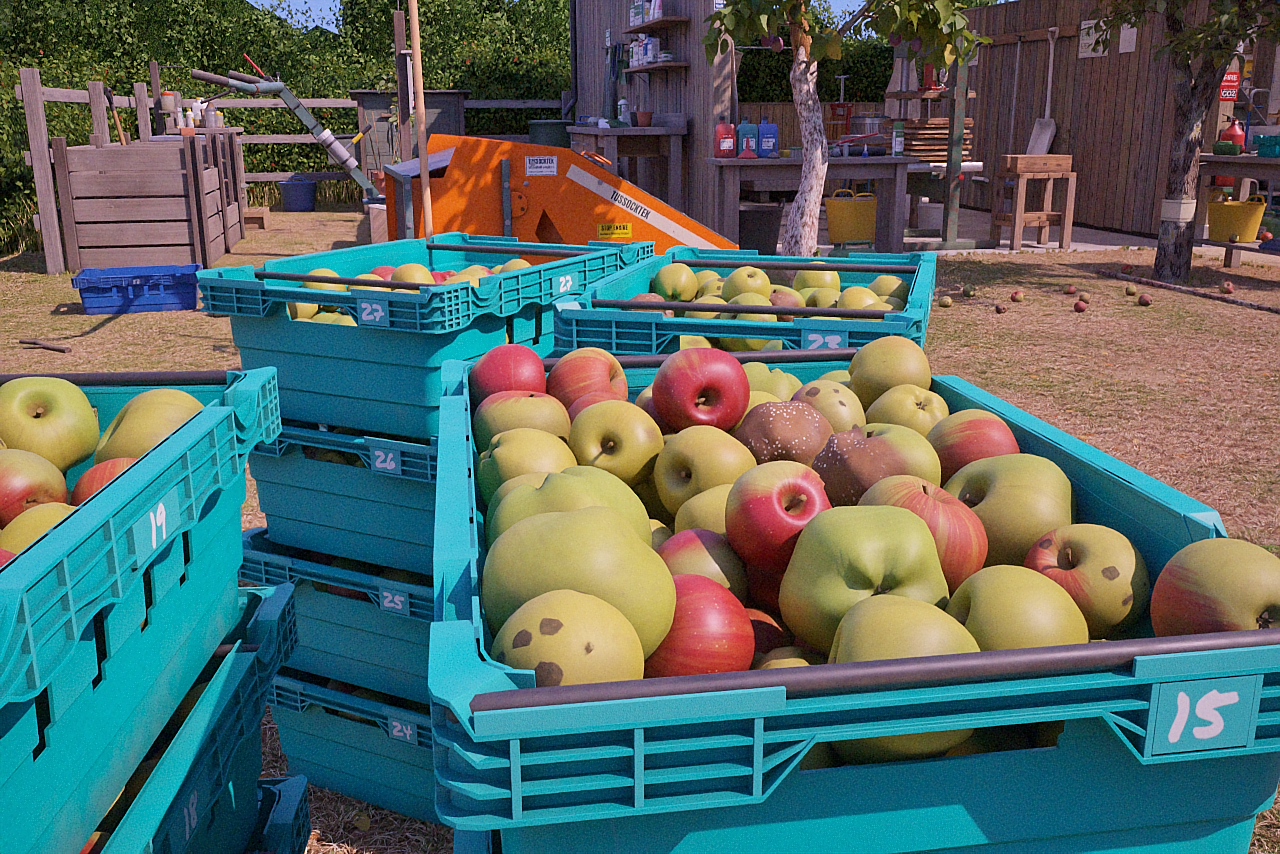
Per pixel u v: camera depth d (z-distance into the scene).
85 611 0.573
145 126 10.197
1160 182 8.961
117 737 0.687
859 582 0.543
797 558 0.568
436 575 0.527
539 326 1.624
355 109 12.972
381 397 1.462
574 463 0.754
